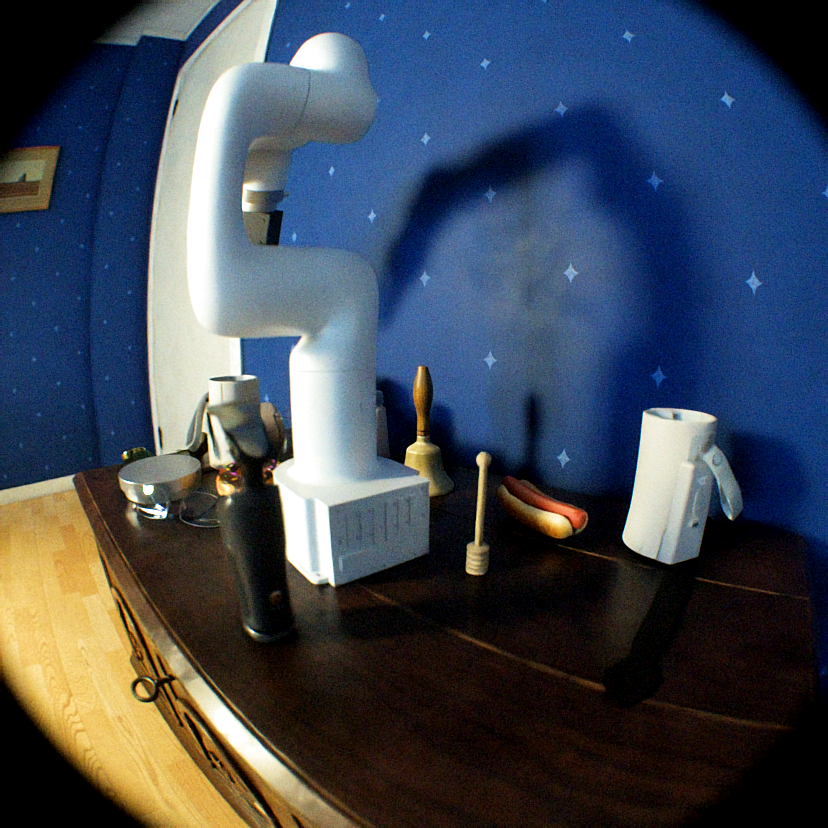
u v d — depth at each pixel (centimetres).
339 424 39.3
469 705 22.9
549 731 20.1
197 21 143.5
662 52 41.7
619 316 56.4
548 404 65.3
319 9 84.8
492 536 46.5
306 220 95.4
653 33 41.3
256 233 61.9
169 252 158.0
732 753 14.5
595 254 57.0
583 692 23.0
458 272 71.9
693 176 45.3
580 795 15.0
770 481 44.8
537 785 16.2
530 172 60.6
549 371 64.5
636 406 56.7
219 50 125.5
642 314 54.2
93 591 99.0
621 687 22.6
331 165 88.0
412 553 41.5
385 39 72.9
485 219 67.1
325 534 35.9
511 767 17.7
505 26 56.2
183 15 134.6
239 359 119.9
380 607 33.6
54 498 157.9
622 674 23.8
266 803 28.3
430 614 32.9
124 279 174.5
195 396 149.3
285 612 28.6
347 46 35.6
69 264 157.3
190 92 144.2
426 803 15.5
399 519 39.7
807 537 41.0
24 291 139.9
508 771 17.4
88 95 133.7
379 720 21.6
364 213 83.5
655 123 46.5
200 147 30.1
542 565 40.0
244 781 28.4
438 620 32.1
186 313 147.9
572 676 24.8
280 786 16.4
